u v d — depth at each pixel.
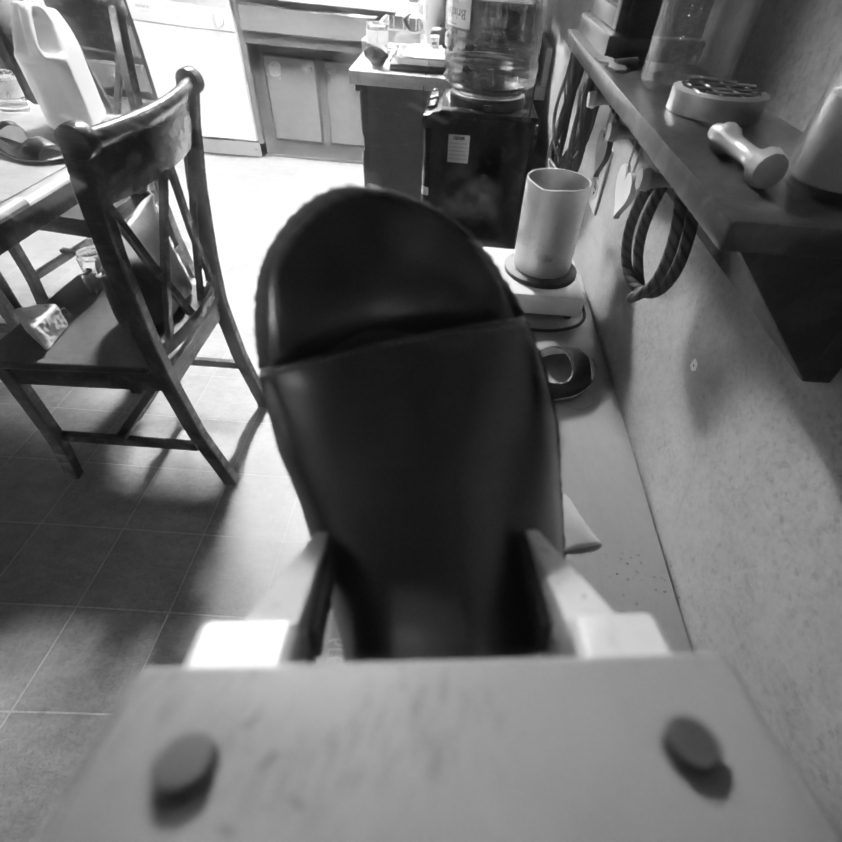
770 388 0.414
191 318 1.285
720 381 0.489
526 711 0.060
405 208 0.138
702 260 0.542
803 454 0.371
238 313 2.205
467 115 1.411
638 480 0.645
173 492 1.517
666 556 0.572
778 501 0.394
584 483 0.636
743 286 0.429
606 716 0.059
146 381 1.255
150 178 1.021
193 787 0.051
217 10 2.981
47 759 1.040
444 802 0.051
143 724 0.057
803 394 0.376
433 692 0.061
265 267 0.139
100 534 1.402
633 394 0.708
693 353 0.546
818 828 0.051
